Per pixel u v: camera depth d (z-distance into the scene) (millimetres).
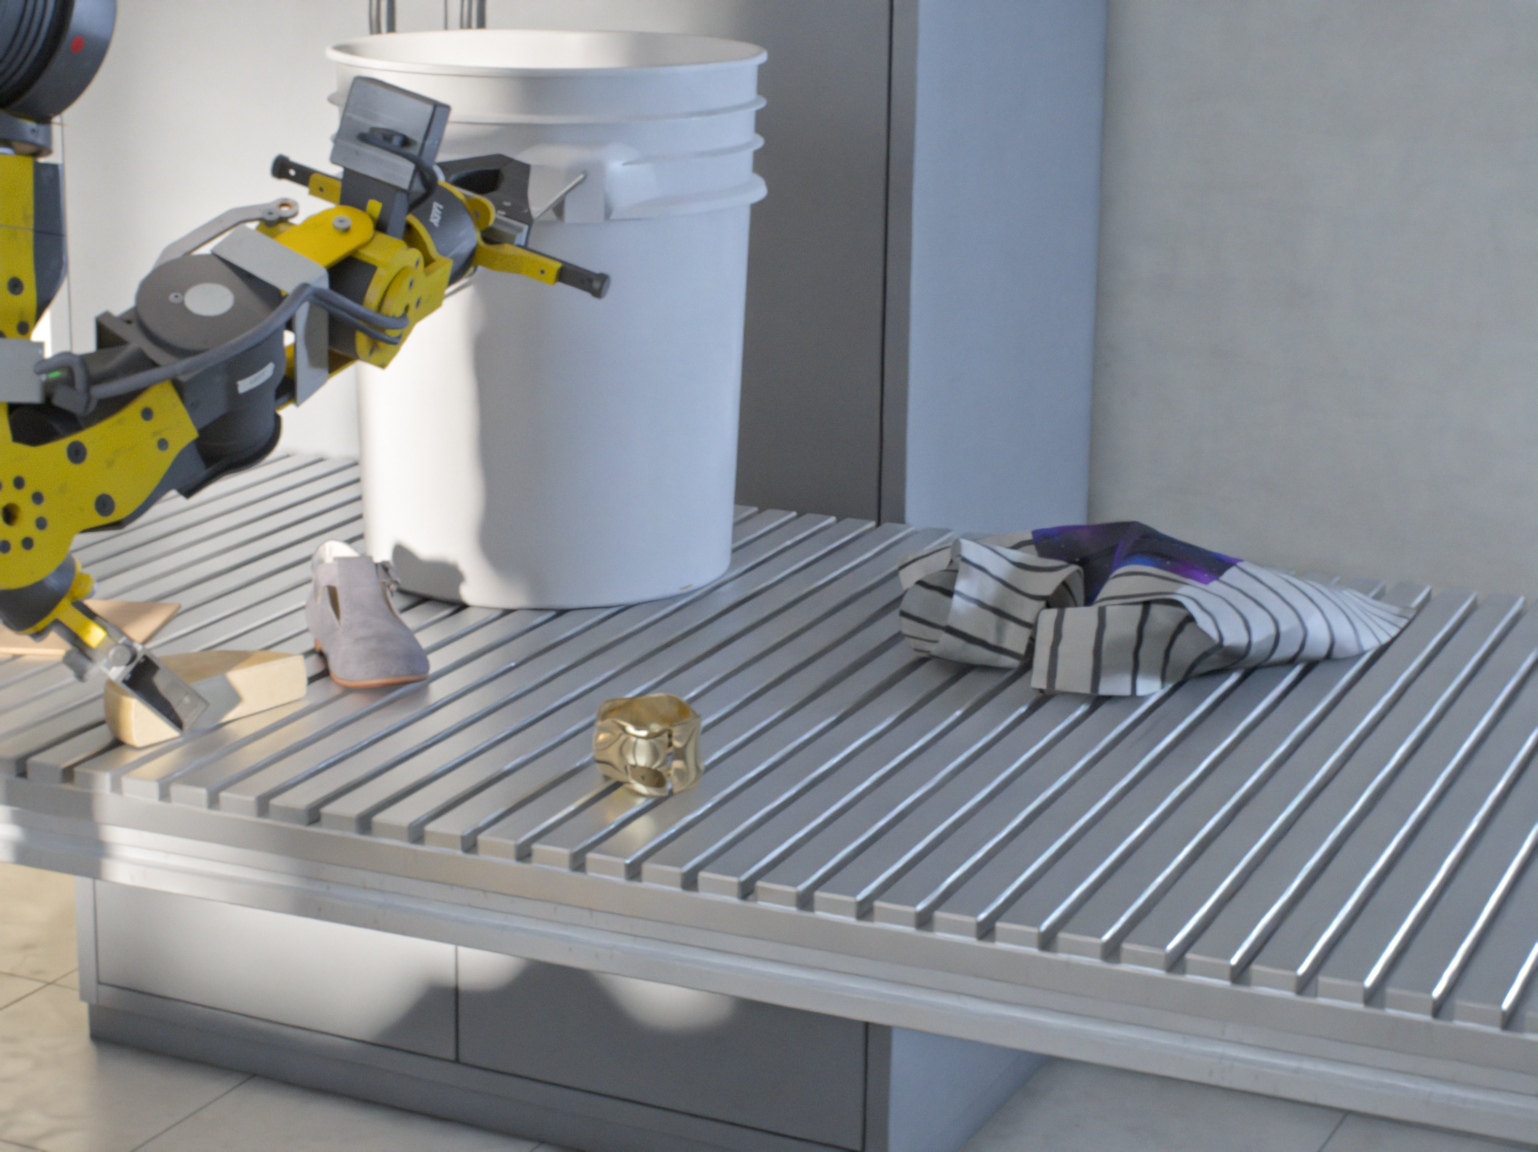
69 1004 3247
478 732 1841
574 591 2103
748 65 2083
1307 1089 1512
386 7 2733
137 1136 2939
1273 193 2879
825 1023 2762
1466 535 2869
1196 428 2963
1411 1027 1473
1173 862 1639
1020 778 1771
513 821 1687
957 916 1559
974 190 2664
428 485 2102
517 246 1498
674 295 2076
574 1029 2885
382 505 2144
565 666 1982
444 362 2069
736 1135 2830
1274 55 2850
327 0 2758
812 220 2594
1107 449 3009
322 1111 2999
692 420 2116
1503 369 2820
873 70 2540
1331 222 2861
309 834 1710
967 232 2662
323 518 2354
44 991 3280
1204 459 2967
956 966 1565
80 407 1269
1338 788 1761
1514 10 2745
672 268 2069
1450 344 2836
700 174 2068
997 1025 1574
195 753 1795
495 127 2011
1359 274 2860
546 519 2086
